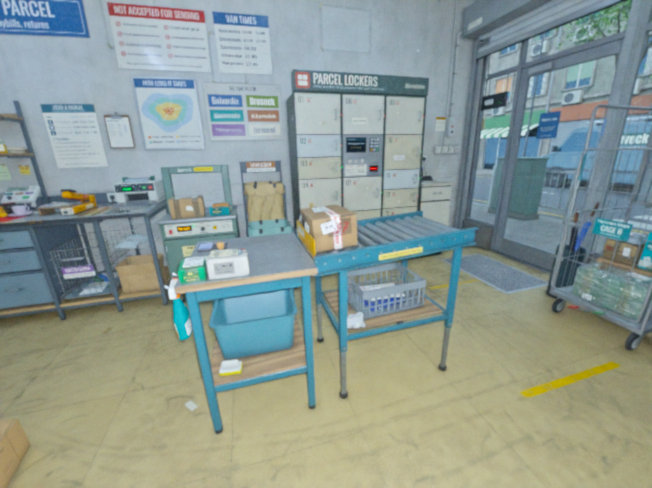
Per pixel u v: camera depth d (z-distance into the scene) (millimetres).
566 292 2040
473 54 3352
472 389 1509
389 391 1514
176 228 2292
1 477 1053
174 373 1674
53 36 2271
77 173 2595
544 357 1724
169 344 1941
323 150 2693
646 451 1148
